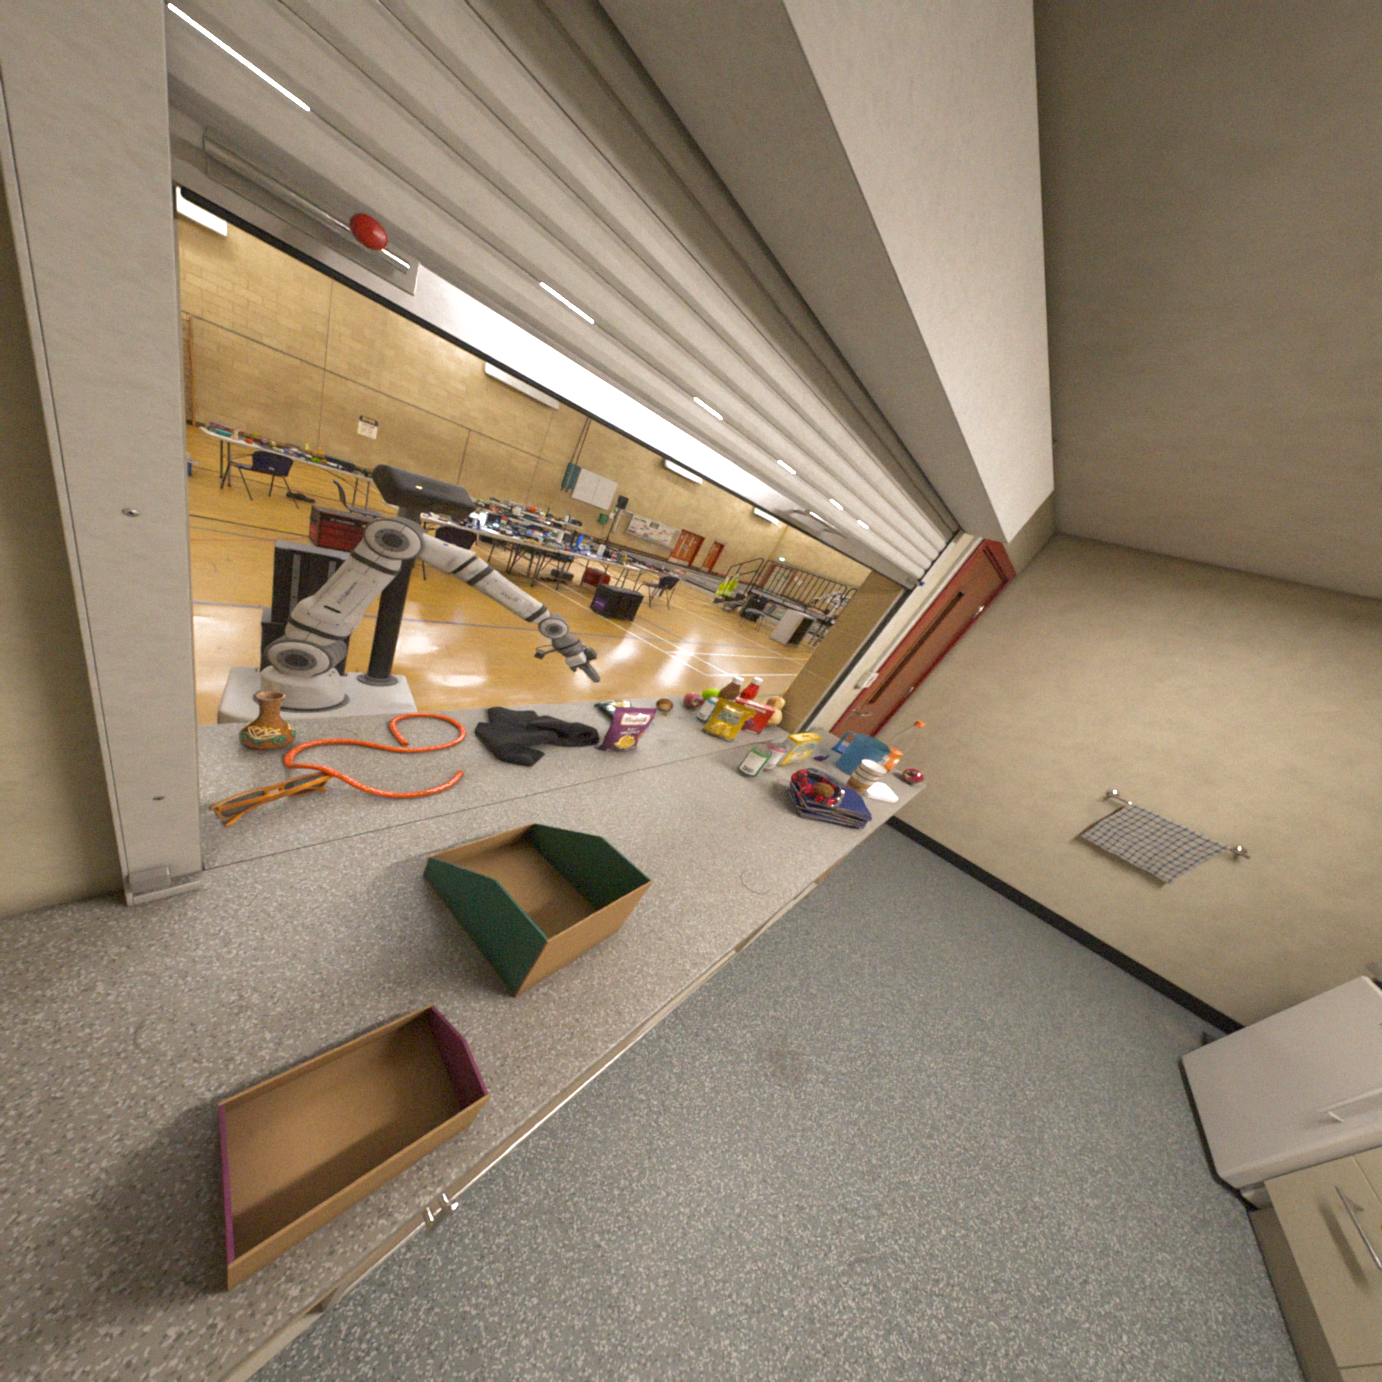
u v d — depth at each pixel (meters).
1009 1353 0.912
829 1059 1.360
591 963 0.596
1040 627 2.415
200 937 0.478
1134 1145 1.427
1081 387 1.114
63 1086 0.355
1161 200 0.641
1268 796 1.974
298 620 0.920
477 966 0.544
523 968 0.505
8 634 0.325
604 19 0.301
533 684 3.214
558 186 0.340
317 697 1.010
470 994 0.513
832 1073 1.323
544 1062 0.476
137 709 0.376
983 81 0.357
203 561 3.320
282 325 10.432
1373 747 1.797
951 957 1.970
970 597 2.132
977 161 0.402
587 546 7.313
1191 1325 1.051
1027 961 2.120
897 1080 1.369
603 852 0.649
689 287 0.442
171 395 0.284
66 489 0.282
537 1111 0.438
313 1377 0.658
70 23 0.201
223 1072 0.391
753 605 10.881
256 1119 0.371
